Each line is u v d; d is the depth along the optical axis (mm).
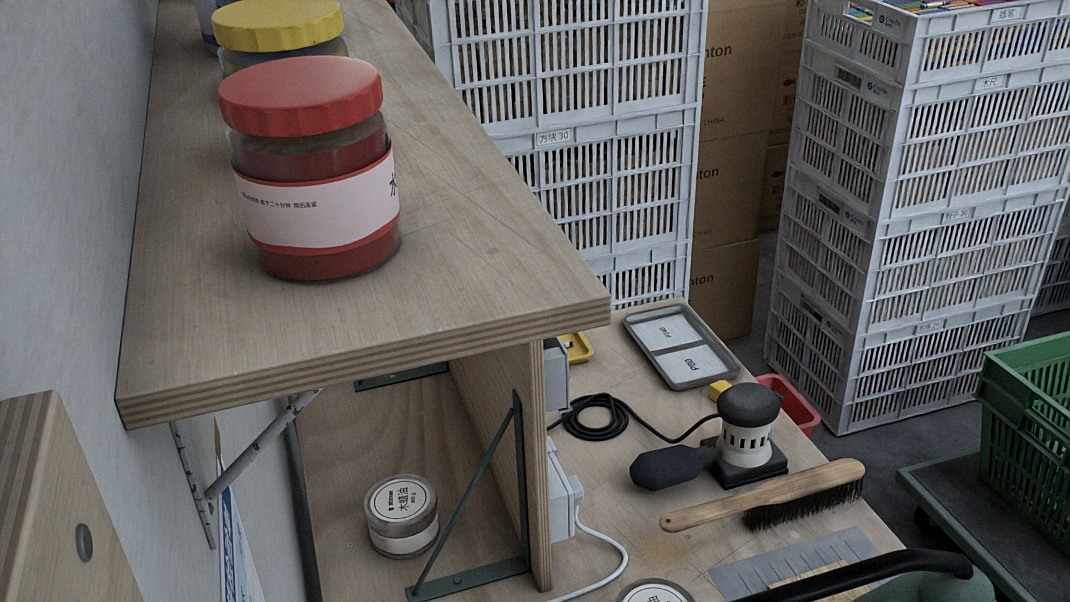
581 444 1457
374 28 817
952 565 619
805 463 1402
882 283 2366
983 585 635
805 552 1248
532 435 1060
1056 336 2084
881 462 2535
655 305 1799
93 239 392
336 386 1611
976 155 2254
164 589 389
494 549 1277
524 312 410
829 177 2412
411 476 1310
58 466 228
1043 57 2140
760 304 3241
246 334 403
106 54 531
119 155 502
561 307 415
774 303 2826
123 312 423
